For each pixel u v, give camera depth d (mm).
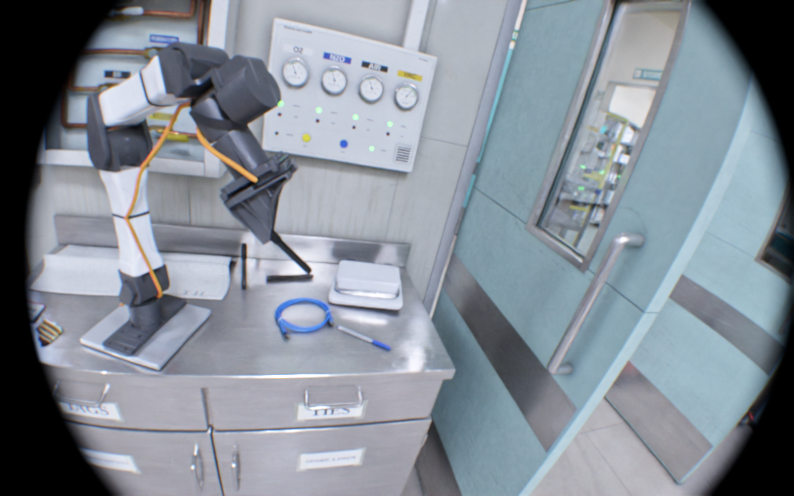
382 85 847
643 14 3033
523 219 862
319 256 1091
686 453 1486
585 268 662
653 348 1765
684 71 477
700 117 457
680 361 1609
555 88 774
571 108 720
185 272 867
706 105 446
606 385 616
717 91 427
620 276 586
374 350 792
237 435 725
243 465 782
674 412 1596
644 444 1729
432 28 878
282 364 691
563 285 717
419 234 1174
